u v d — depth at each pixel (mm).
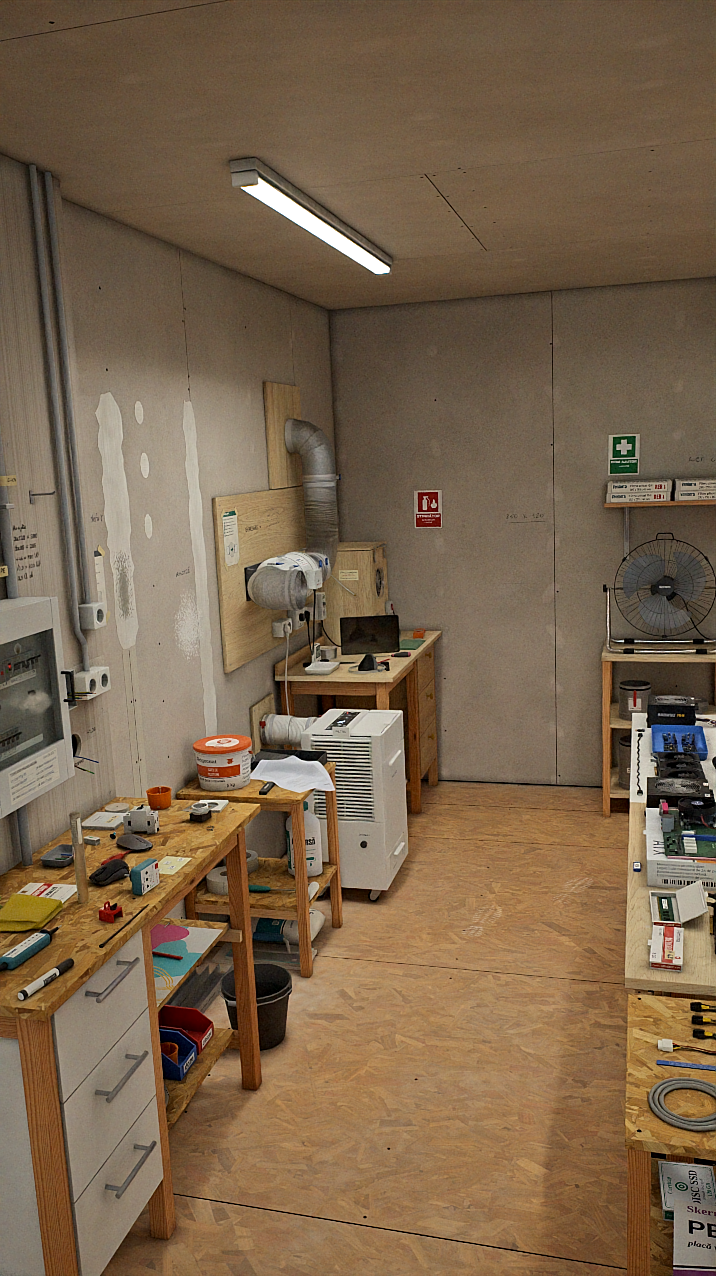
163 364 3493
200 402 3788
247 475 4245
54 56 1881
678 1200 1766
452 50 1940
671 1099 1609
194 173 2687
